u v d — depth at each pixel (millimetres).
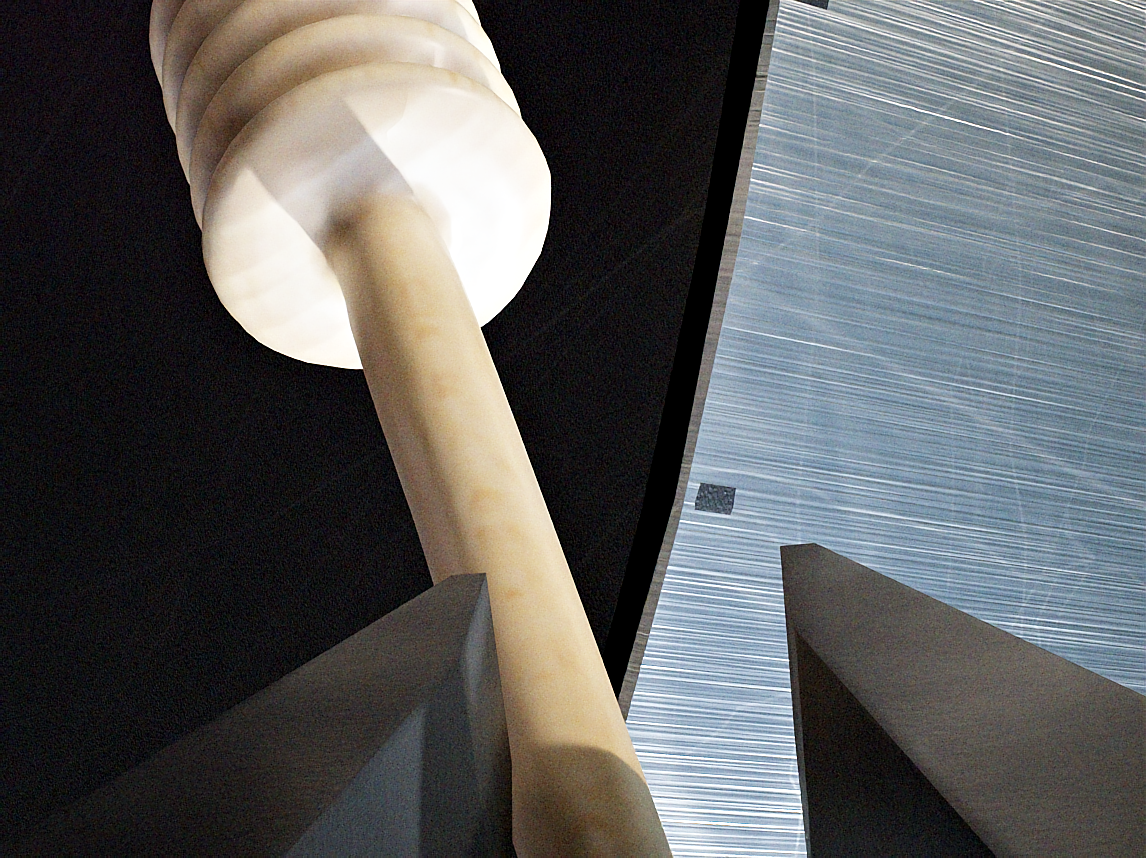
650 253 195
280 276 169
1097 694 96
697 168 192
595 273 199
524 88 210
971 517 202
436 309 158
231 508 232
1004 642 105
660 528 189
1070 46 204
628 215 197
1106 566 211
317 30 169
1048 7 202
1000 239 201
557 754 132
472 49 172
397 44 170
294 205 166
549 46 208
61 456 257
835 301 193
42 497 259
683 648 190
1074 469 207
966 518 202
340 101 164
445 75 166
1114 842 80
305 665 112
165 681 236
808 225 191
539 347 203
